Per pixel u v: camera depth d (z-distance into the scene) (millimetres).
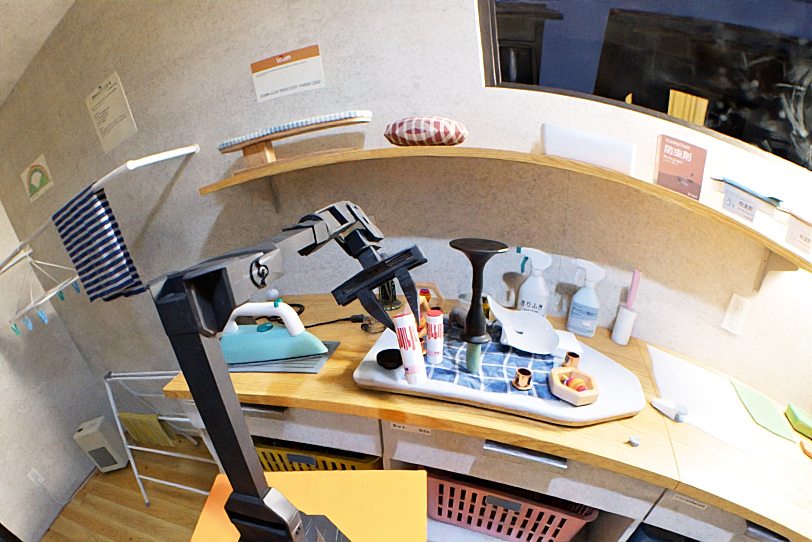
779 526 405
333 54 348
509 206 632
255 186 712
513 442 608
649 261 563
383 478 667
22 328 1333
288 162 558
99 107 446
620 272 636
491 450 640
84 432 1779
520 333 721
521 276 787
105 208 673
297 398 727
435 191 669
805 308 320
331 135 588
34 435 1665
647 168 357
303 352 785
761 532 446
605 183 456
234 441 357
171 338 274
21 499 1688
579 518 784
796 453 472
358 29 271
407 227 788
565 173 486
